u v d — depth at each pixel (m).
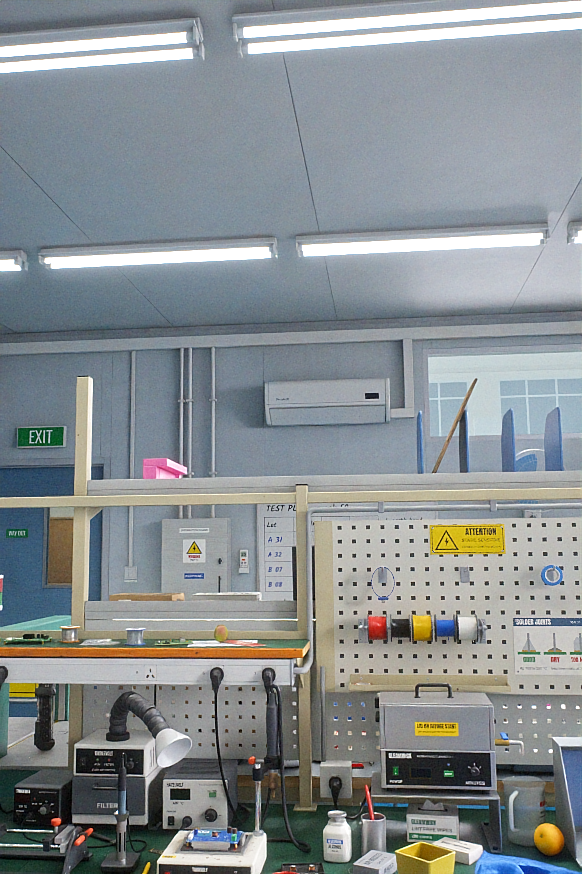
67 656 2.145
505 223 4.061
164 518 5.743
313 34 2.473
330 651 2.289
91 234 4.150
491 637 2.245
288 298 5.255
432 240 4.090
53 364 5.983
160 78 2.776
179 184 3.589
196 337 5.836
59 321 5.734
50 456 5.895
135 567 5.711
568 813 1.913
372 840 1.870
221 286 5.000
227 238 4.223
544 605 2.241
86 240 4.231
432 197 3.749
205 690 2.367
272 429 5.739
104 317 5.646
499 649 2.239
